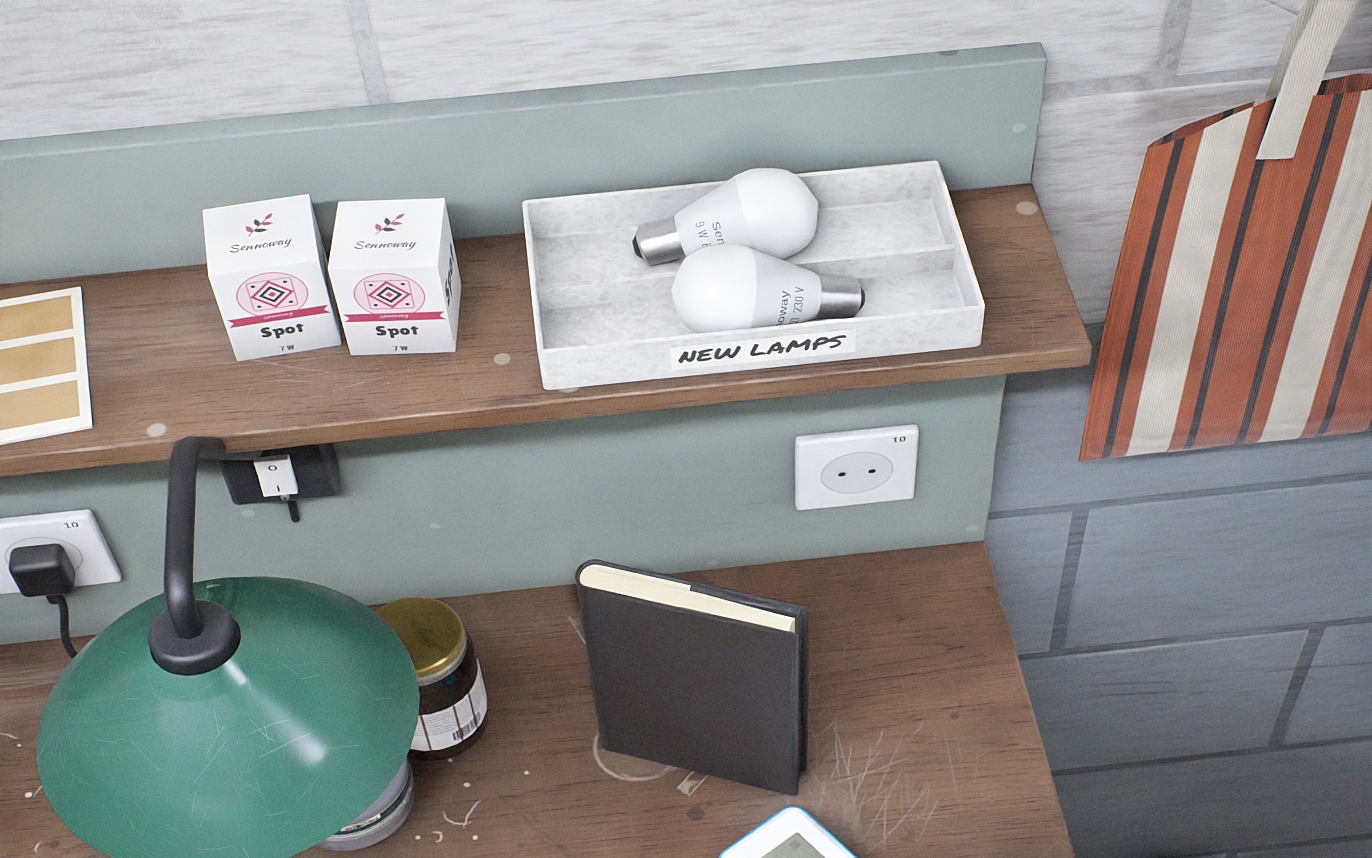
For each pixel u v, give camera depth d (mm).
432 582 1493
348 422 1112
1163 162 1169
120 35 1092
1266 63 1202
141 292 1187
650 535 1476
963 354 1130
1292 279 1257
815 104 1156
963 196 1219
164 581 979
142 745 996
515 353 1142
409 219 1114
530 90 1145
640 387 1121
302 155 1144
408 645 1339
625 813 1381
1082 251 1316
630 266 1182
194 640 990
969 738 1412
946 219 1172
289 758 1001
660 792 1391
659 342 1100
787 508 1468
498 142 1153
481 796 1394
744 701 1301
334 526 1425
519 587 1511
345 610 1078
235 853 999
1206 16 1167
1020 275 1171
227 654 995
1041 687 1763
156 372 1142
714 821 1374
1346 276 1262
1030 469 1502
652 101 1141
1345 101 1140
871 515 1487
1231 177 1186
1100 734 1843
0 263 1185
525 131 1148
